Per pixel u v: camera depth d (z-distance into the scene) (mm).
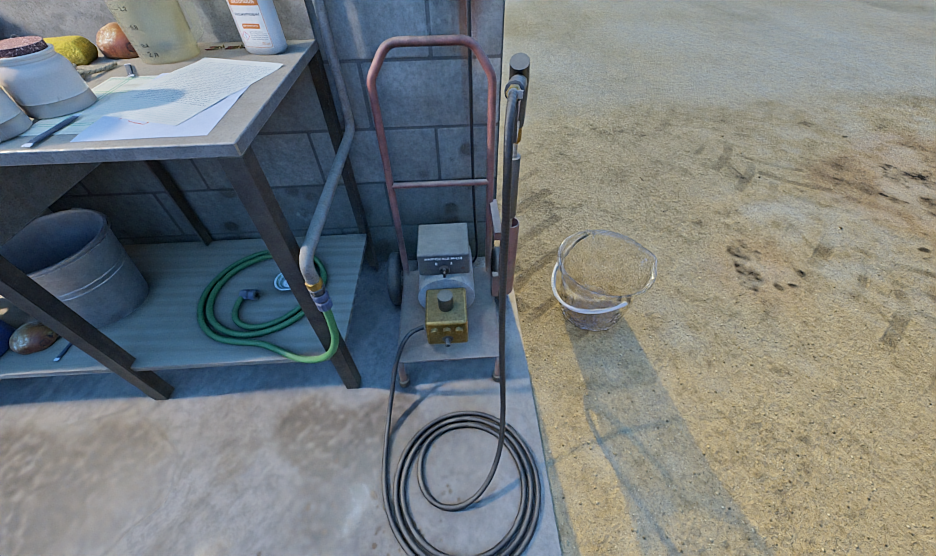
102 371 1053
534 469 1012
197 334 1123
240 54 879
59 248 1152
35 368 1051
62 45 805
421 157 1249
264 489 1000
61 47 806
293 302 1204
